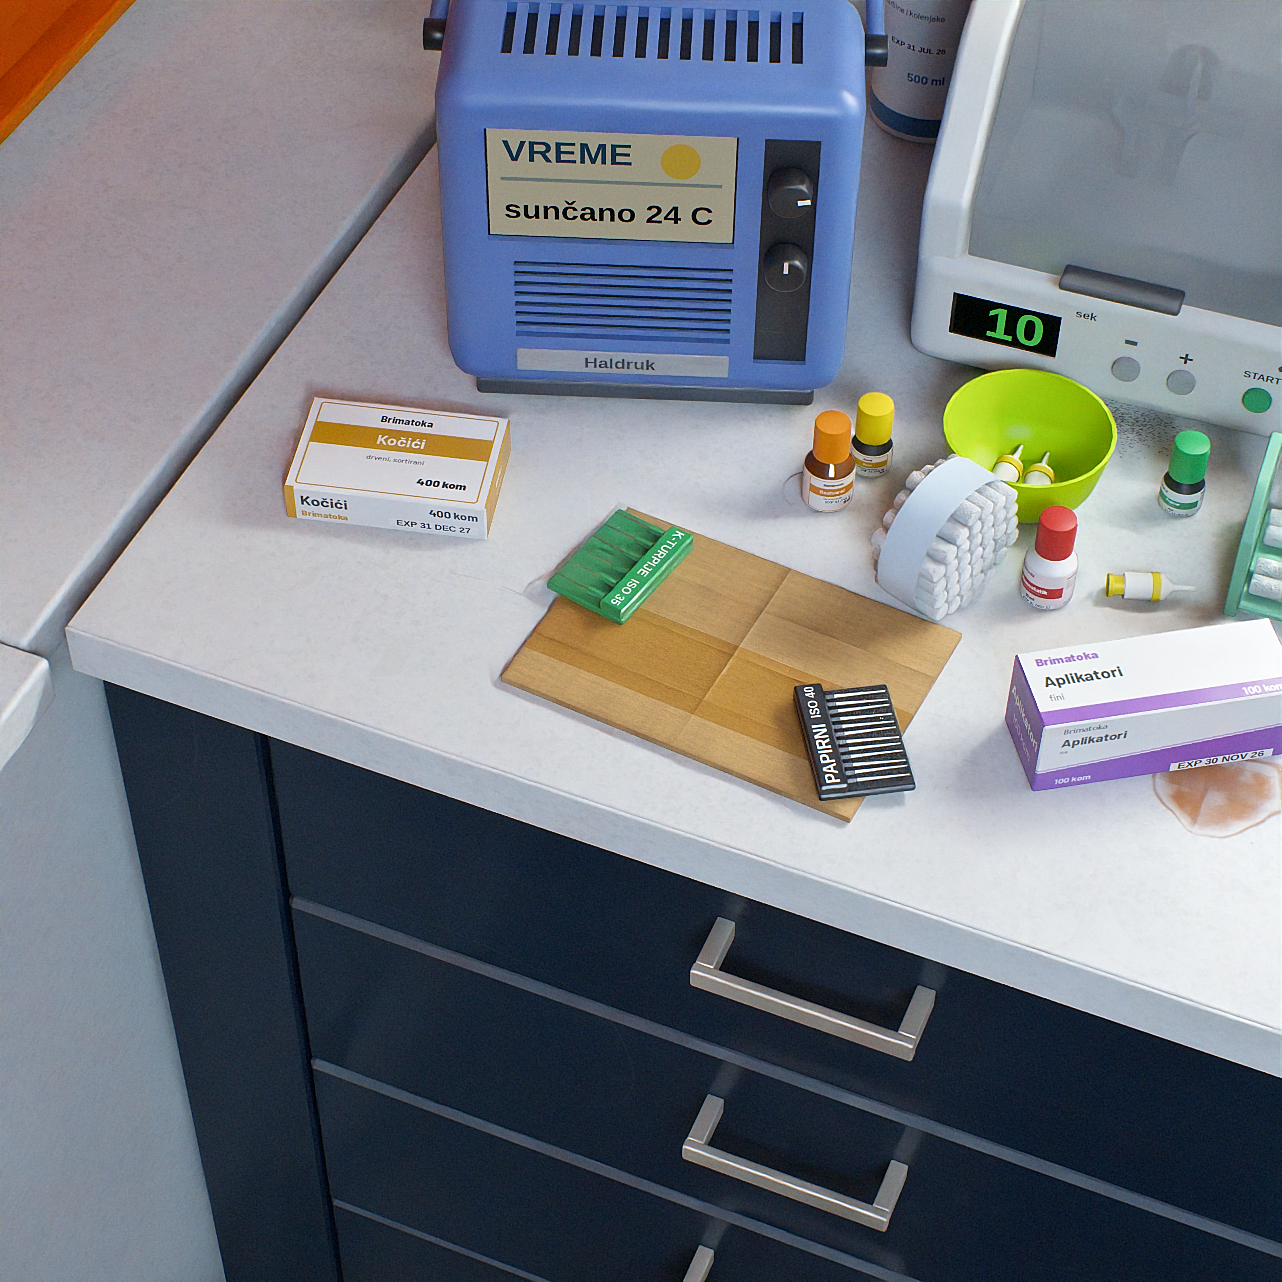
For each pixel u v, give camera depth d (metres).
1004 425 1.361
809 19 1.278
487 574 1.310
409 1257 1.638
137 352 1.429
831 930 1.239
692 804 1.216
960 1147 1.319
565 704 1.251
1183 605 1.301
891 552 1.255
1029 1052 1.244
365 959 1.416
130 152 1.543
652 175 1.275
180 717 1.328
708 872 1.217
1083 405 1.340
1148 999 1.156
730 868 1.208
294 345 1.420
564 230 1.302
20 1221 1.521
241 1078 1.564
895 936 1.195
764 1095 1.356
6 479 1.365
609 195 1.285
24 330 1.440
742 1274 1.489
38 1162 1.520
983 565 1.283
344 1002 1.455
